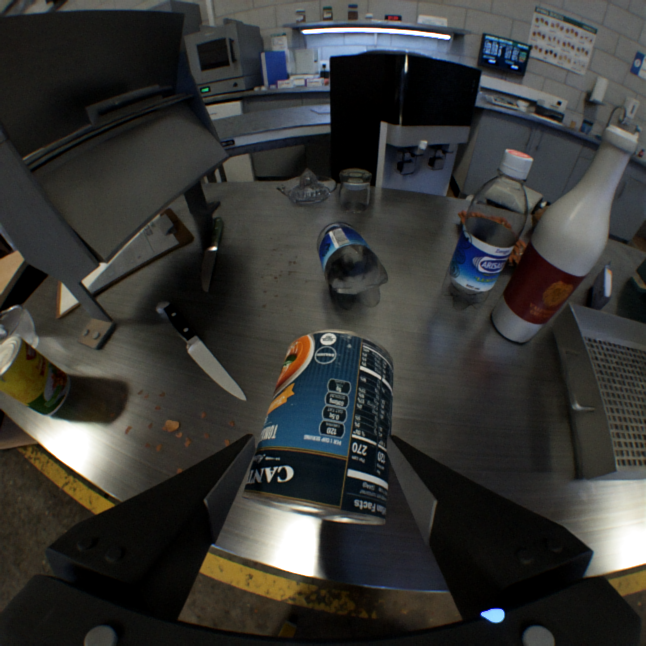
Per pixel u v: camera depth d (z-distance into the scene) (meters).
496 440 0.249
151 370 0.314
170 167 0.339
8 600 0.381
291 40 1.694
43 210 0.188
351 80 0.568
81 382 0.298
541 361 0.307
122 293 0.412
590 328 0.317
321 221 0.525
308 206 0.569
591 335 0.316
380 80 0.494
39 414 0.260
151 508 0.062
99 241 0.244
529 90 1.536
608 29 0.869
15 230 0.222
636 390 0.250
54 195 0.199
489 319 0.356
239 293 0.399
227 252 0.468
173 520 0.059
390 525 0.206
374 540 0.198
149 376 0.308
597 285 0.367
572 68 1.255
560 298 0.249
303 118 1.180
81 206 0.227
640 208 1.444
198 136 0.392
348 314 0.367
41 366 0.246
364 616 0.570
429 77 0.457
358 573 0.180
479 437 0.253
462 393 0.287
